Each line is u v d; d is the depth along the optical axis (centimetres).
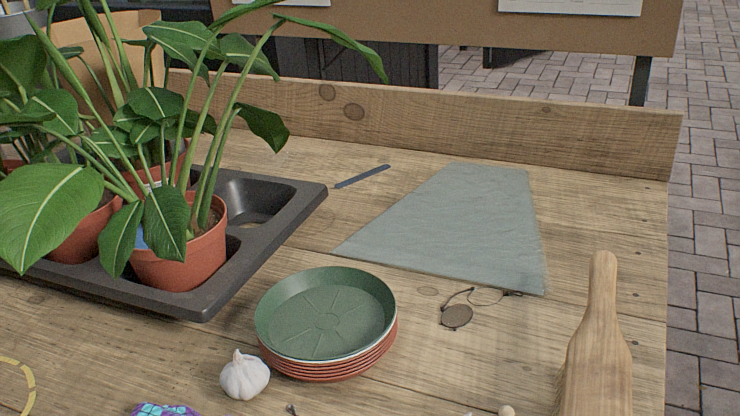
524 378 63.5
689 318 181.6
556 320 70.8
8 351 72.2
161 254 59.5
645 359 64.6
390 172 105.9
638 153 96.1
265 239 80.0
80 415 62.9
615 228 86.3
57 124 66.1
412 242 86.2
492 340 68.6
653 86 348.2
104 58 83.8
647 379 62.2
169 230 59.8
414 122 109.7
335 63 191.1
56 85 73.2
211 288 71.5
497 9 95.4
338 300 71.8
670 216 230.2
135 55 106.8
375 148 114.7
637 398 60.2
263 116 74.8
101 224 79.2
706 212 230.9
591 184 97.6
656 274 76.8
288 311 70.7
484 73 386.2
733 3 500.4
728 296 189.5
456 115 105.6
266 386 64.9
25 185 52.8
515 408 60.2
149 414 60.3
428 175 104.0
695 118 306.2
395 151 113.0
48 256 80.0
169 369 68.0
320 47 179.6
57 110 67.1
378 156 111.7
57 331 74.8
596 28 91.0
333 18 107.7
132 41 95.3
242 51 75.5
